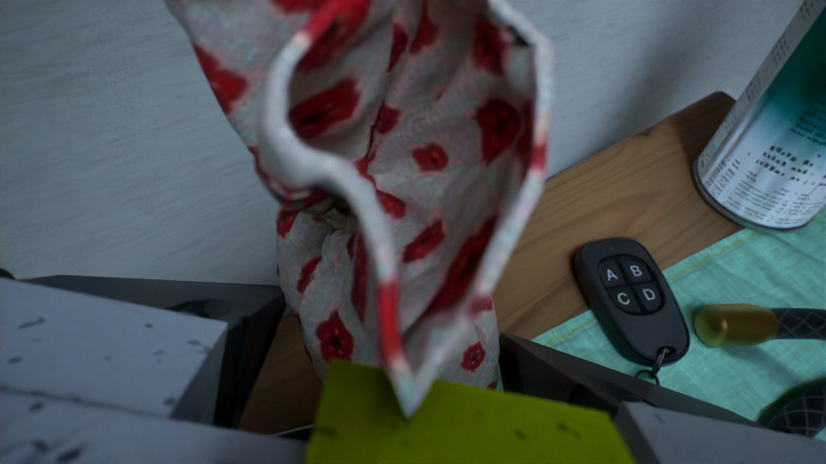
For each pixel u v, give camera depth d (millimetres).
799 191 262
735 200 283
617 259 252
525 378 117
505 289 250
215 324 70
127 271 231
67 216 194
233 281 281
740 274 268
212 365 68
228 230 251
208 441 50
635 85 410
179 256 243
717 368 234
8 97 154
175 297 89
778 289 264
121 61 166
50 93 160
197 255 250
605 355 233
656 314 234
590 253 251
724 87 545
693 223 288
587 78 355
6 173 169
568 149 420
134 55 167
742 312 231
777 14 485
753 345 237
